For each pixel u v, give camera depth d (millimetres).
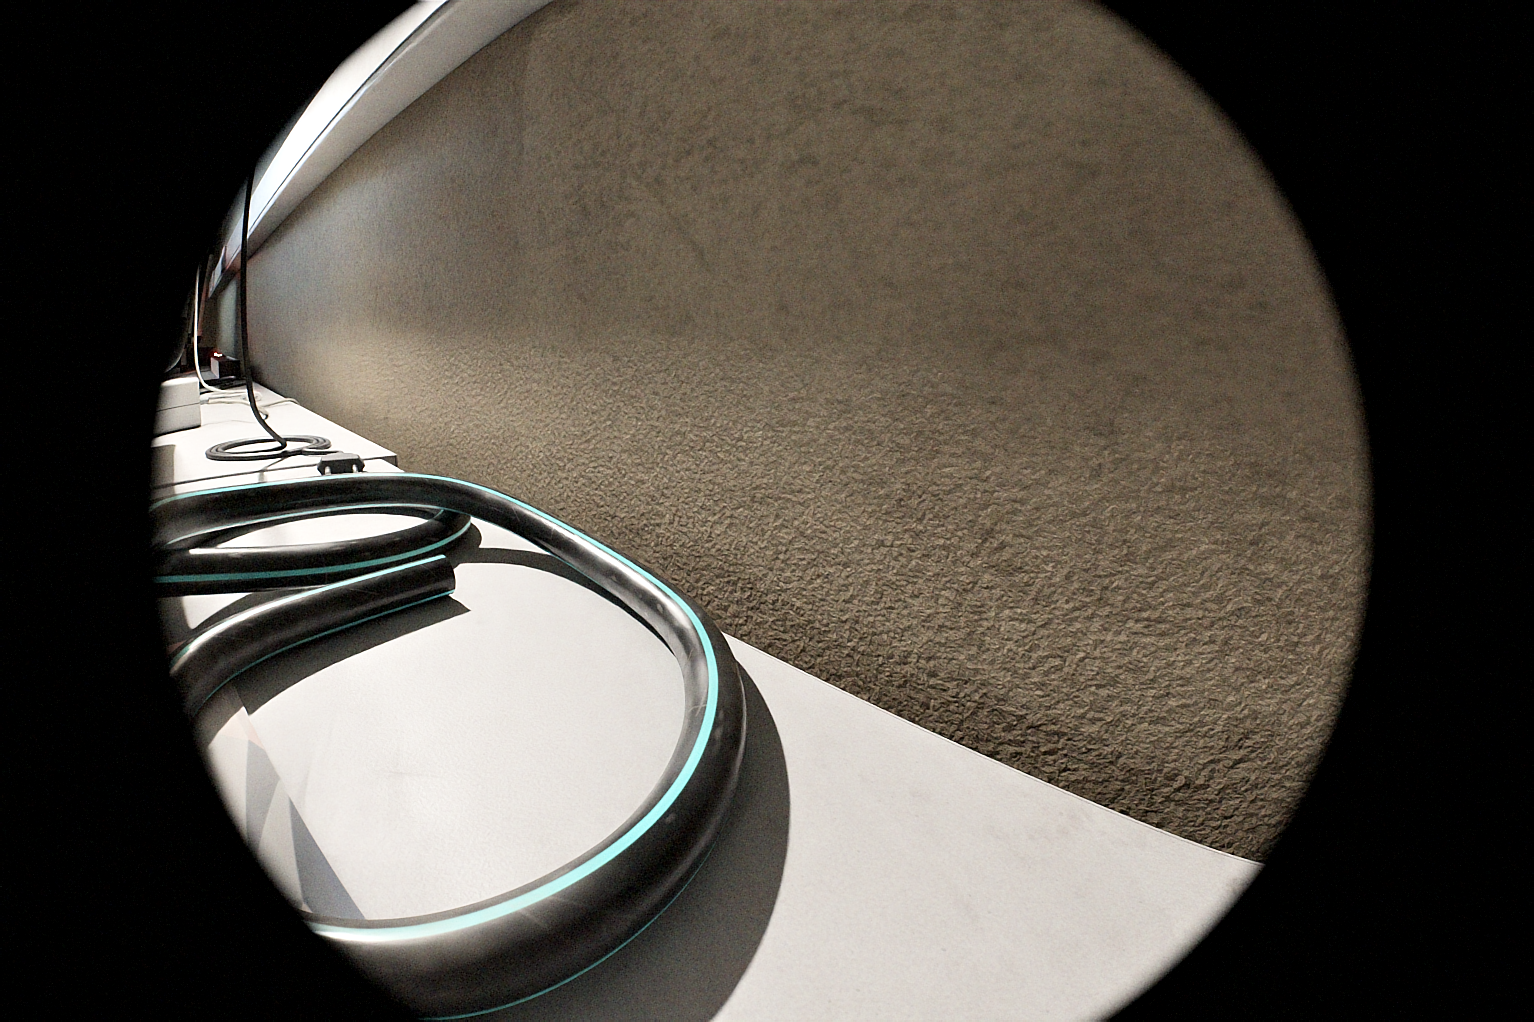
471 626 198
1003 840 123
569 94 306
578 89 301
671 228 273
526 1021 75
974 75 173
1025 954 93
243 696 138
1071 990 84
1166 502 163
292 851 93
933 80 182
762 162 233
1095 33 145
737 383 264
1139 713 177
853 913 103
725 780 118
